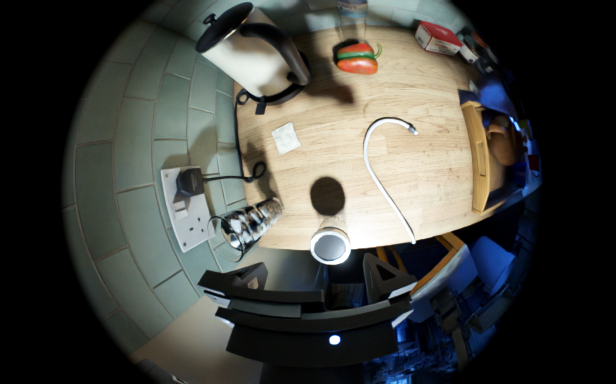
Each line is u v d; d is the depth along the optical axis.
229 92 0.303
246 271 0.100
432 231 0.234
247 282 0.084
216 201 0.268
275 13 0.134
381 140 0.244
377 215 0.276
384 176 0.257
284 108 0.291
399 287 0.066
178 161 0.183
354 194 0.283
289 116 0.292
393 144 0.238
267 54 0.147
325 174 0.294
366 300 1.309
